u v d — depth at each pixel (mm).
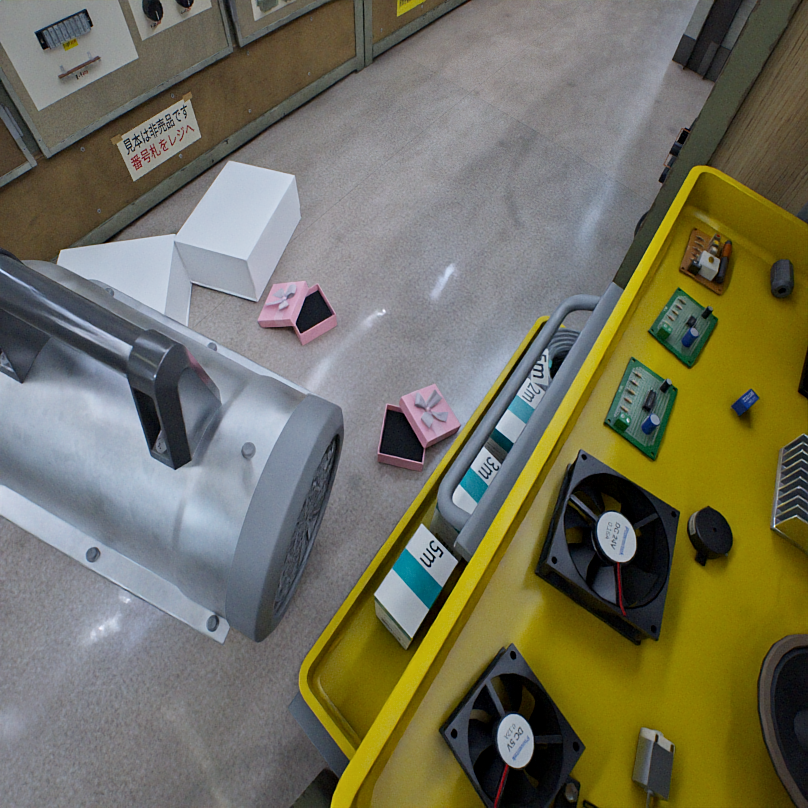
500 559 290
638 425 338
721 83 430
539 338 423
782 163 437
